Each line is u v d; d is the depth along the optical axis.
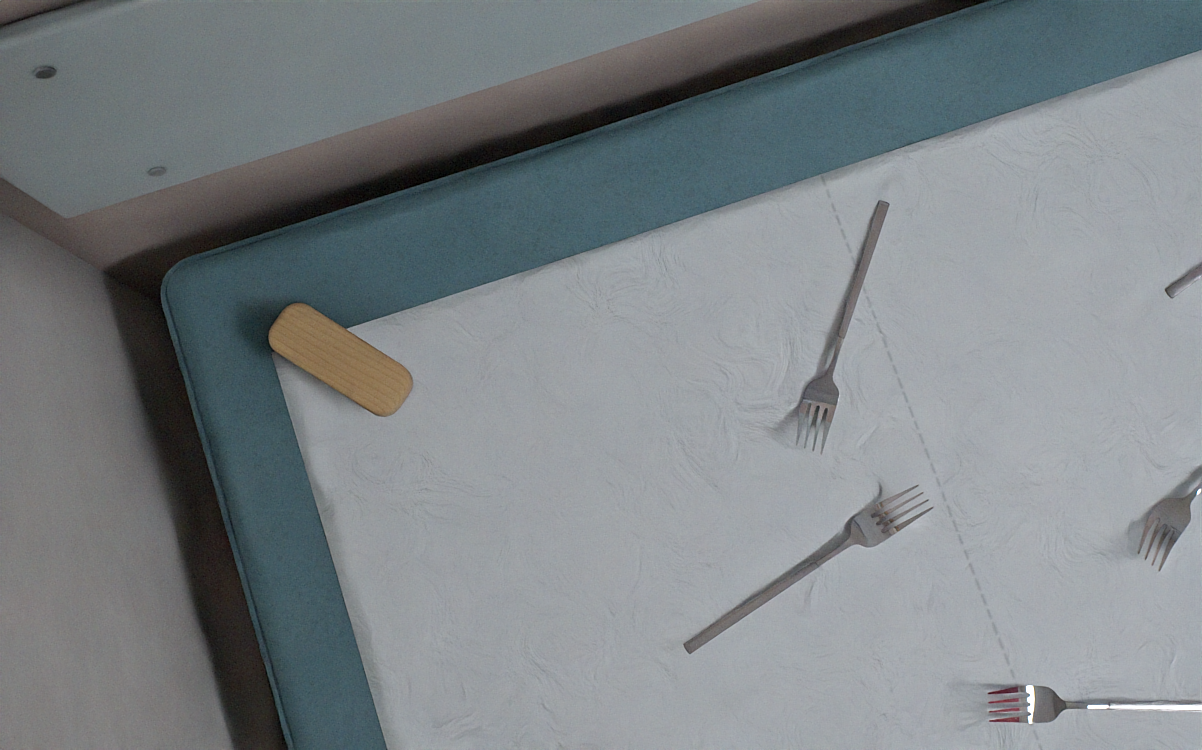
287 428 0.740
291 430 0.740
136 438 0.784
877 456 0.740
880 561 0.730
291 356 0.712
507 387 0.745
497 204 0.764
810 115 0.774
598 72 0.772
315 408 0.742
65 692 0.571
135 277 0.860
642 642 0.721
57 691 0.564
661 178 0.767
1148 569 0.730
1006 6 0.790
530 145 0.861
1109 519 0.735
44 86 0.546
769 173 0.768
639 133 0.773
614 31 0.692
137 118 0.605
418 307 0.752
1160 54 0.783
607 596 0.725
